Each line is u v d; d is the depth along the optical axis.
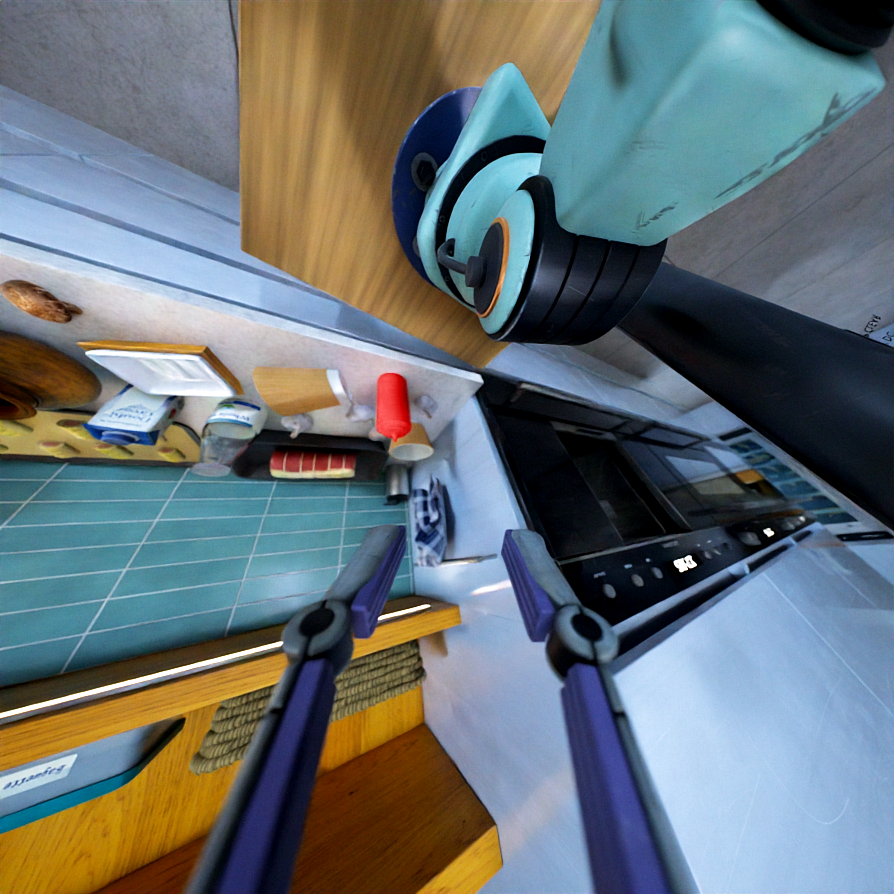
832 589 0.616
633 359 1.583
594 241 0.094
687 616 0.334
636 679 0.231
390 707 0.510
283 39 0.170
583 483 0.423
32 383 0.273
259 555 0.577
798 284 1.216
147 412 0.352
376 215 0.263
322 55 0.178
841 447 0.092
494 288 0.113
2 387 0.259
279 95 0.190
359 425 0.571
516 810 0.286
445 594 0.515
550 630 0.058
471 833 0.302
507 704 0.320
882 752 0.312
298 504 0.687
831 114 0.055
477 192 0.127
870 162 0.804
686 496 0.596
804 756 0.257
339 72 0.185
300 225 0.262
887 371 0.087
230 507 0.614
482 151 0.137
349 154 0.222
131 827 0.332
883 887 0.206
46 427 0.428
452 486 0.556
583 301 0.112
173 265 0.328
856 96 0.053
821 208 0.911
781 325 0.111
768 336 0.112
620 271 0.103
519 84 0.120
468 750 0.378
